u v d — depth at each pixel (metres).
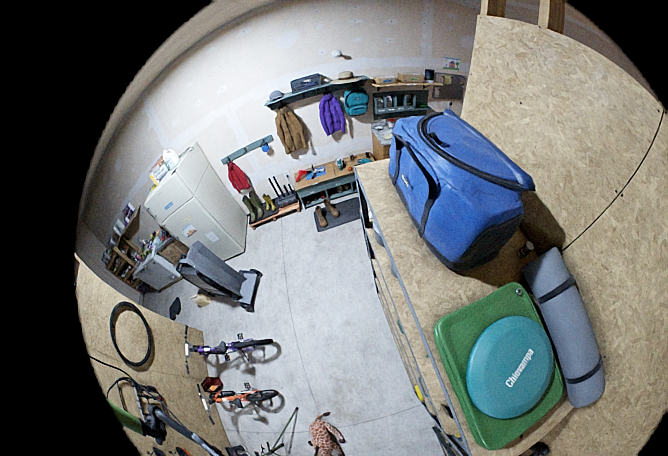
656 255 0.124
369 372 1.912
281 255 2.541
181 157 1.170
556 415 0.329
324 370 1.905
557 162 0.382
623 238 0.235
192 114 0.997
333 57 1.330
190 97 0.780
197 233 1.785
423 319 0.502
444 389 0.423
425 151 0.443
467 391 0.365
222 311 2.140
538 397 0.315
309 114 1.936
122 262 1.103
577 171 0.326
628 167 0.155
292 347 2.004
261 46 0.810
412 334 0.870
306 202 2.860
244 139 1.786
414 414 1.690
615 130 0.142
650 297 0.146
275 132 1.942
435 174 0.423
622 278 0.252
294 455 1.349
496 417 0.311
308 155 2.485
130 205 0.942
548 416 0.335
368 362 1.962
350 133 2.425
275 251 2.571
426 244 0.569
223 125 1.438
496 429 0.312
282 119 1.747
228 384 1.682
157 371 0.764
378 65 1.595
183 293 2.211
